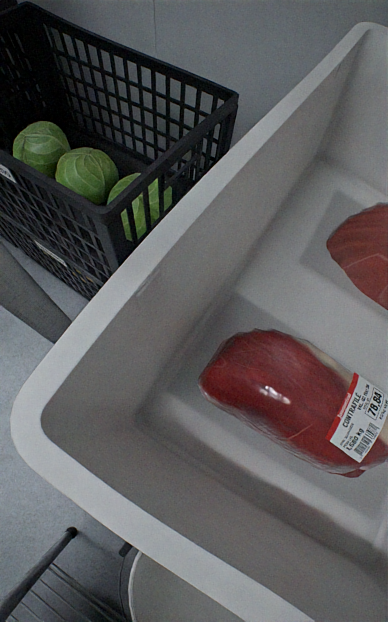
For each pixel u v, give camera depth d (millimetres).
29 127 642
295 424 275
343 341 381
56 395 150
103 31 601
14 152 652
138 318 196
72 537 720
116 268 509
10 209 621
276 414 282
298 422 273
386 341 387
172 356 346
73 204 389
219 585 122
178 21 502
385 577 270
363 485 321
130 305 175
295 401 275
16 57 584
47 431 144
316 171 484
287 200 451
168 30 526
